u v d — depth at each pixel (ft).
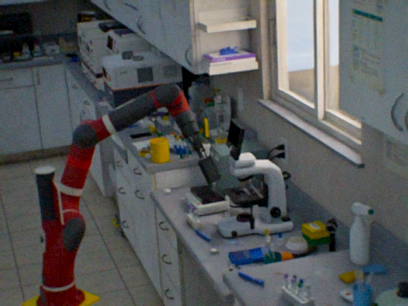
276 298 10.057
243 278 10.594
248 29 14.759
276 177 12.714
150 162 15.005
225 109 16.314
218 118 16.391
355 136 12.033
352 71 8.776
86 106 21.497
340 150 11.808
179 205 14.121
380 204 11.000
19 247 19.245
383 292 9.435
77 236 11.759
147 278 17.346
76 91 22.918
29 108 24.498
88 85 20.912
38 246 19.226
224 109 16.381
